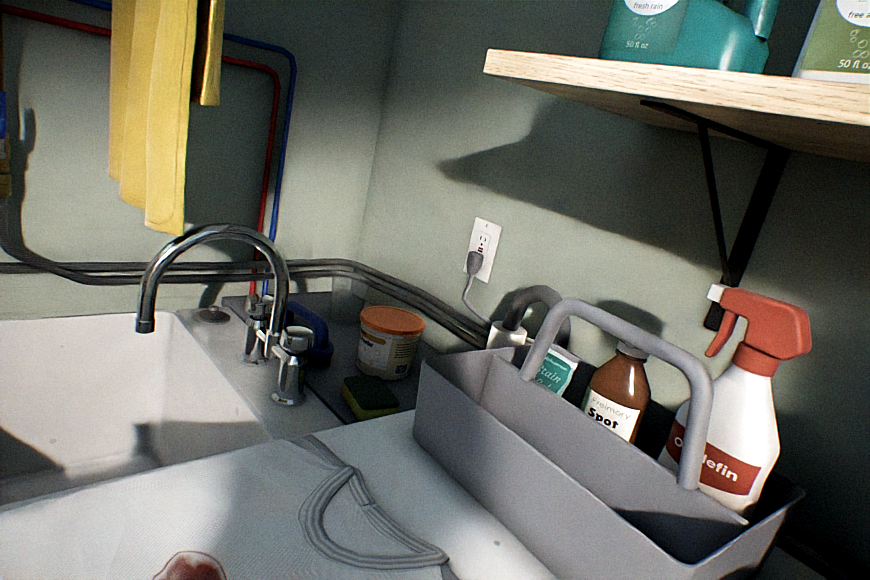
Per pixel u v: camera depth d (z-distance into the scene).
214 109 1.096
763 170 0.721
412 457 0.628
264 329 0.960
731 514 0.482
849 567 0.676
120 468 1.113
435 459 0.633
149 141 0.576
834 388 0.678
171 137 0.565
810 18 0.679
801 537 0.712
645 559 0.422
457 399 0.588
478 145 1.104
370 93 1.298
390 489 0.568
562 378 0.697
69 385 1.044
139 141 0.640
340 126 1.281
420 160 1.236
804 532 0.709
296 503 0.508
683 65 0.551
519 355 0.746
